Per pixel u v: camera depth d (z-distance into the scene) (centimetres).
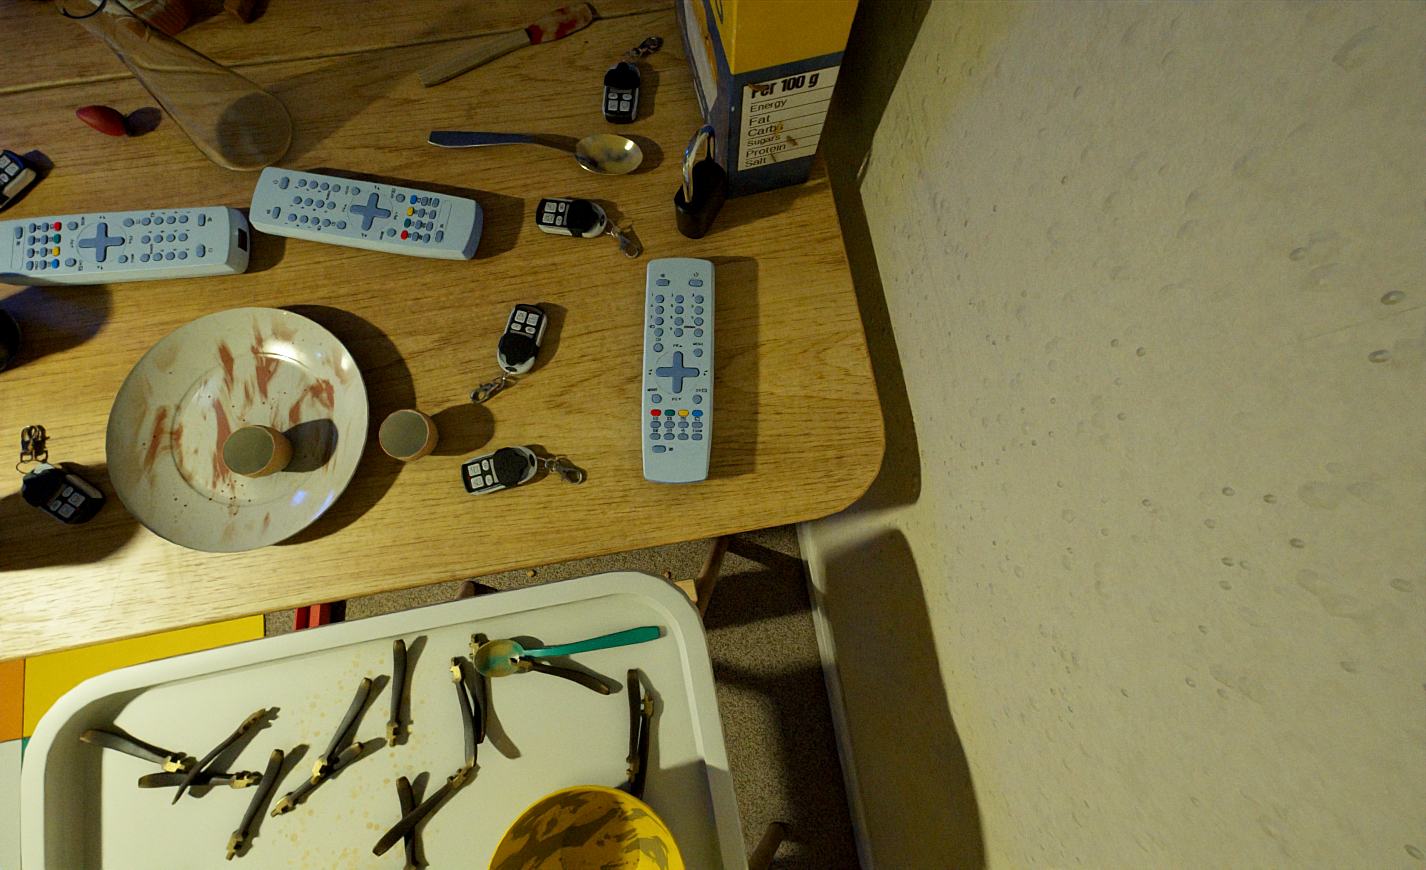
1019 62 26.4
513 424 45.4
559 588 40.7
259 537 42.5
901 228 42.8
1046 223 26.4
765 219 48.0
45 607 43.4
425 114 49.4
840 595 89.9
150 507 42.9
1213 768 22.5
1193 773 23.6
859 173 49.5
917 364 44.3
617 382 45.9
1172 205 19.9
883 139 43.2
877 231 47.8
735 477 44.8
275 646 40.2
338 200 45.8
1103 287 23.6
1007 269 30.1
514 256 47.5
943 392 40.6
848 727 100.1
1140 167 20.9
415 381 45.9
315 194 45.9
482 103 49.6
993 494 35.8
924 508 48.0
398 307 46.9
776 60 33.8
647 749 40.5
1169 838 25.7
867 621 74.9
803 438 45.3
